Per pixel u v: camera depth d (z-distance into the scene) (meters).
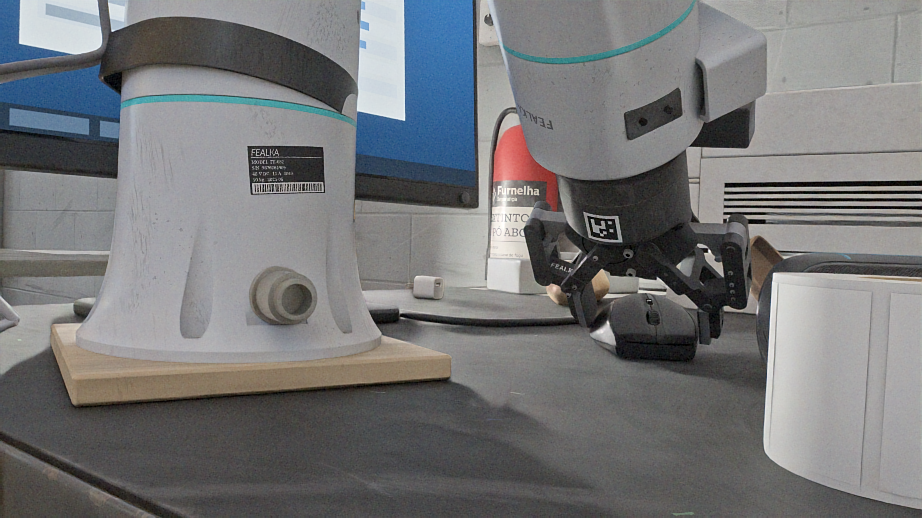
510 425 0.284
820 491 0.216
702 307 0.463
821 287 0.225
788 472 0.234
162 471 0.212
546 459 0.240
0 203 3.716
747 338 0.605
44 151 0.468
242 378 0.315
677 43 0.328
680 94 0.343
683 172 0.400
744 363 0.466
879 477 0.208
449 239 2.004
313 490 0.202
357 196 0.667
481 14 1.895
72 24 0.482
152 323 0.328
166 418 0.272
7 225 3.697
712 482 0.222
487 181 1.930
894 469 0.205
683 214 0.416
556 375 0.399
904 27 1.361
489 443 0.257
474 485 0.212
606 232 0.411
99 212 3.130
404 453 0.241
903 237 0.754
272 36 0.341
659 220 0.404
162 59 0.332
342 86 0.373
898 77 1.368
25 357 0.384
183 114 0.336
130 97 0.351
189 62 0.330
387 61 0.696
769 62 1.509
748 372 0.431
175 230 0.336
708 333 0.480
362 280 2.197
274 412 0.290
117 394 0.288
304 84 0.350
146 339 0.324
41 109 0.466
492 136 1.800
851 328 0.215
